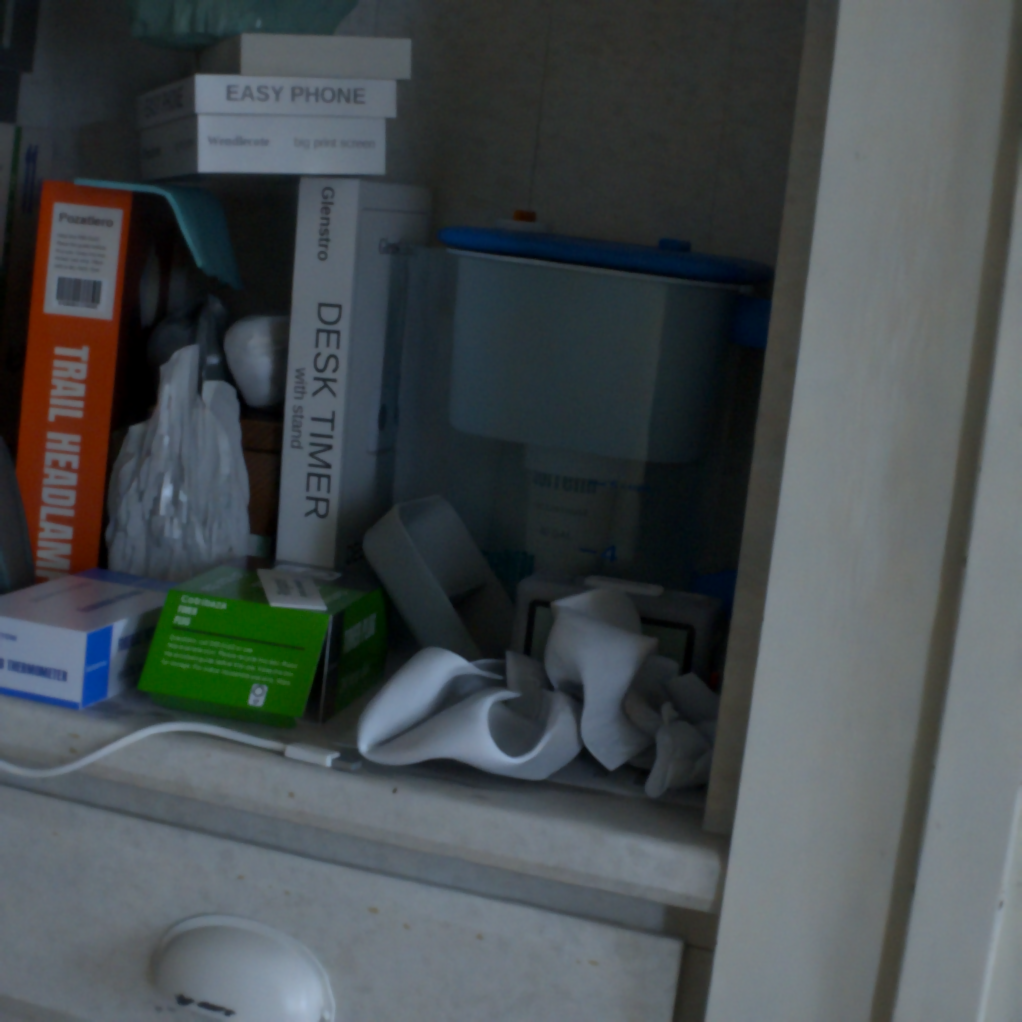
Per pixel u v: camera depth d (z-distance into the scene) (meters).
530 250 1.143
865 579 0.866
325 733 1.024
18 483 1.185
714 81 1.223
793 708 0.881
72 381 1.184
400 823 0.949
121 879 1.011
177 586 1.051
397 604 1.109
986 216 0.835
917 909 0.859
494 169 1.272
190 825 1.018
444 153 1.281
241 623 1.029
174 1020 1.009
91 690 1.019
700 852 0.907
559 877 0.930
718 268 1.114
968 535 0.839
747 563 0.917
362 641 1.094
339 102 1.132
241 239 1.330
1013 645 0.836
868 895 0.878
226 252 1.249
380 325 1.216
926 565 0.857
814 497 0.869
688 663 1.061
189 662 1.021
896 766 0.869
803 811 0.884
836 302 0.858
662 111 1.235
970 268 0.839
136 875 1.008
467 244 1.156
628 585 1.081
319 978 0.979
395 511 1.104
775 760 0.885
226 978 0.972
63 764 0.990
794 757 0.883
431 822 0.944
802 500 0.871
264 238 1.324
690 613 1.058
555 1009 0.945
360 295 1.180
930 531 0.855
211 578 1.081
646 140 1.240
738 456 1.241
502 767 0.952
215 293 1.339
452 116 1.277
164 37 1.157
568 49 1.249
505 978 0.951
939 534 0.854
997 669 0.839
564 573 1.098
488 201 1.275
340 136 1.139
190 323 1.242
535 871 0.933
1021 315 0.823
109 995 1.020
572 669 0.978
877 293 0.852
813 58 0.885
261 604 1.033
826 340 0.861
